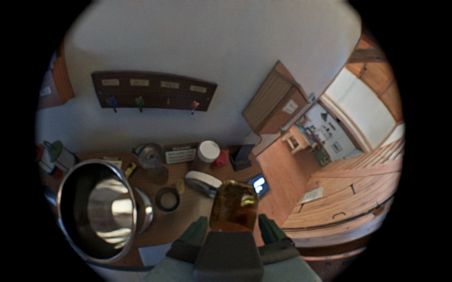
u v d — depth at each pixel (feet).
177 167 1.353
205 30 0.477
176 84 0.722
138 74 0.510
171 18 0.330
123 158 1.011
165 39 0.438
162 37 0.417
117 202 0.625
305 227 2.119
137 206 0.418
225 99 1.133
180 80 0.709
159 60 0.544
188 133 1.400
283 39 0.622
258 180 1.752
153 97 0.720
